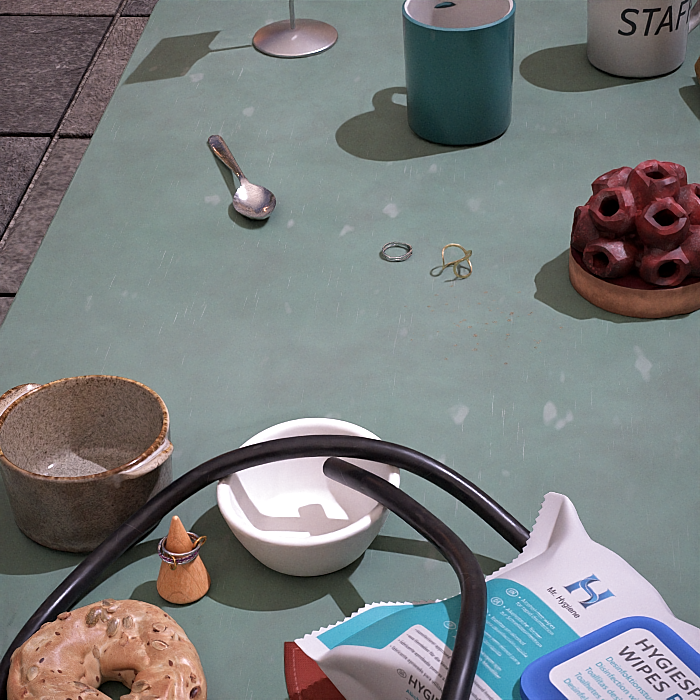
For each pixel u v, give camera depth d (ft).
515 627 2.389
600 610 2.404
